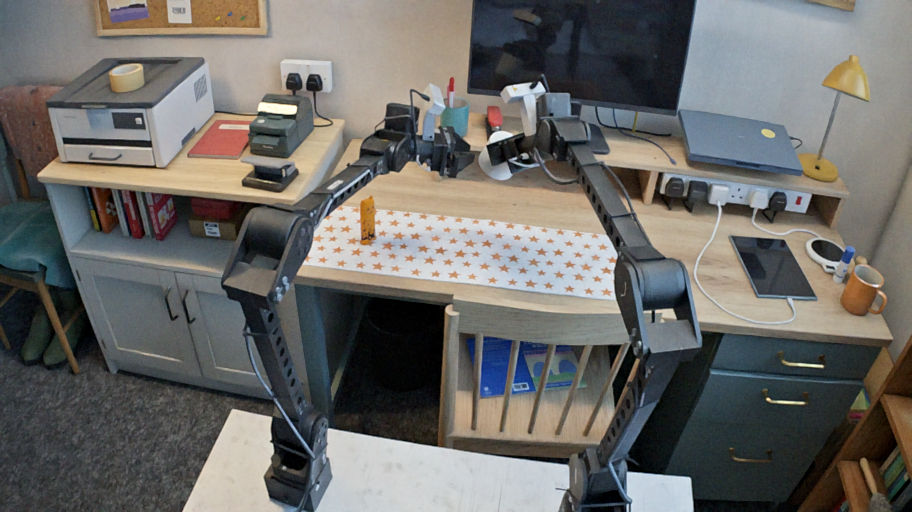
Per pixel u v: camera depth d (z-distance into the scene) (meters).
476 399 1.341
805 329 1.313
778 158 1.549
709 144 1.575
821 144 1.637
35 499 1.629
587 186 1.027
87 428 1.875
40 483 1.678
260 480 1.184
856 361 1.349
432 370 2.141
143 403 1.987
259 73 1.863
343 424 1.988
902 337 1.690
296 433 1.050
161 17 1.773
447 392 1.316
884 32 1.514
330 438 1.279
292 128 1.669
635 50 1.537
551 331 1.154
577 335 1.158
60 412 1.912
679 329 0.805
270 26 1.773
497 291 1.382
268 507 1.137
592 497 1.099
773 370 1.394
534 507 1.170
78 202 1.783
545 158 1.244
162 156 1.603
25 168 1.983
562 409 1.493
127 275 1.783
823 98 1.663
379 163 1.175
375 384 2.130
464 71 1.787
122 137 1.577
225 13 1.749
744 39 1.612
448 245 1.501
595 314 1.130
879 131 1.684
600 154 1.637
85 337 2.205
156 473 1.775
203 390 2.057
